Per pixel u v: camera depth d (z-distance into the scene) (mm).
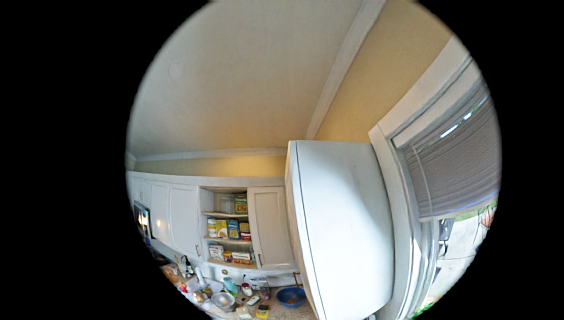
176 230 346
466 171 87
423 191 215
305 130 1124
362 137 469
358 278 180
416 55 137
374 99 369
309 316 232
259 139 1118
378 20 168
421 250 175
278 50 389
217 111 629
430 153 203
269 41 325
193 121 589
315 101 795
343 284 166
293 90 671
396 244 237
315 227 233
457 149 114
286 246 697
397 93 262
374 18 172
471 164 72
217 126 768
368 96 398
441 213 143
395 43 179
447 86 94
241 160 1197
